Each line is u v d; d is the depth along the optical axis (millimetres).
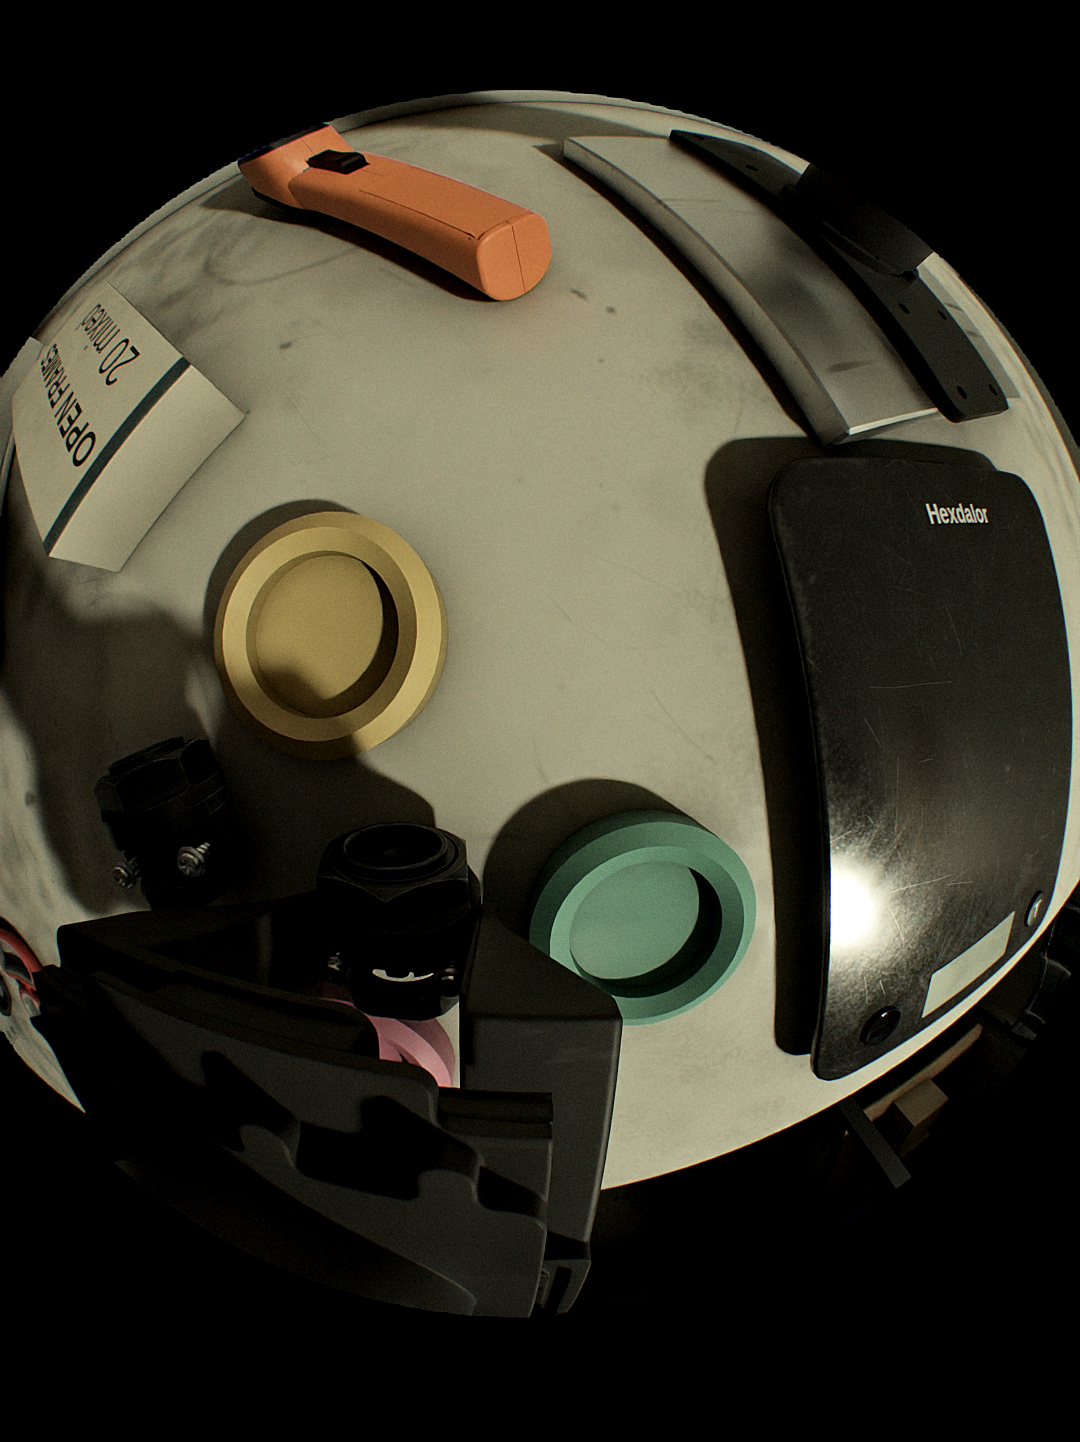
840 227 96
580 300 139
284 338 139
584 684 146
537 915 132
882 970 133
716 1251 1185
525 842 148
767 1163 1112
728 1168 1126
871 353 122
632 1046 152
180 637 144
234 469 142
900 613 127
